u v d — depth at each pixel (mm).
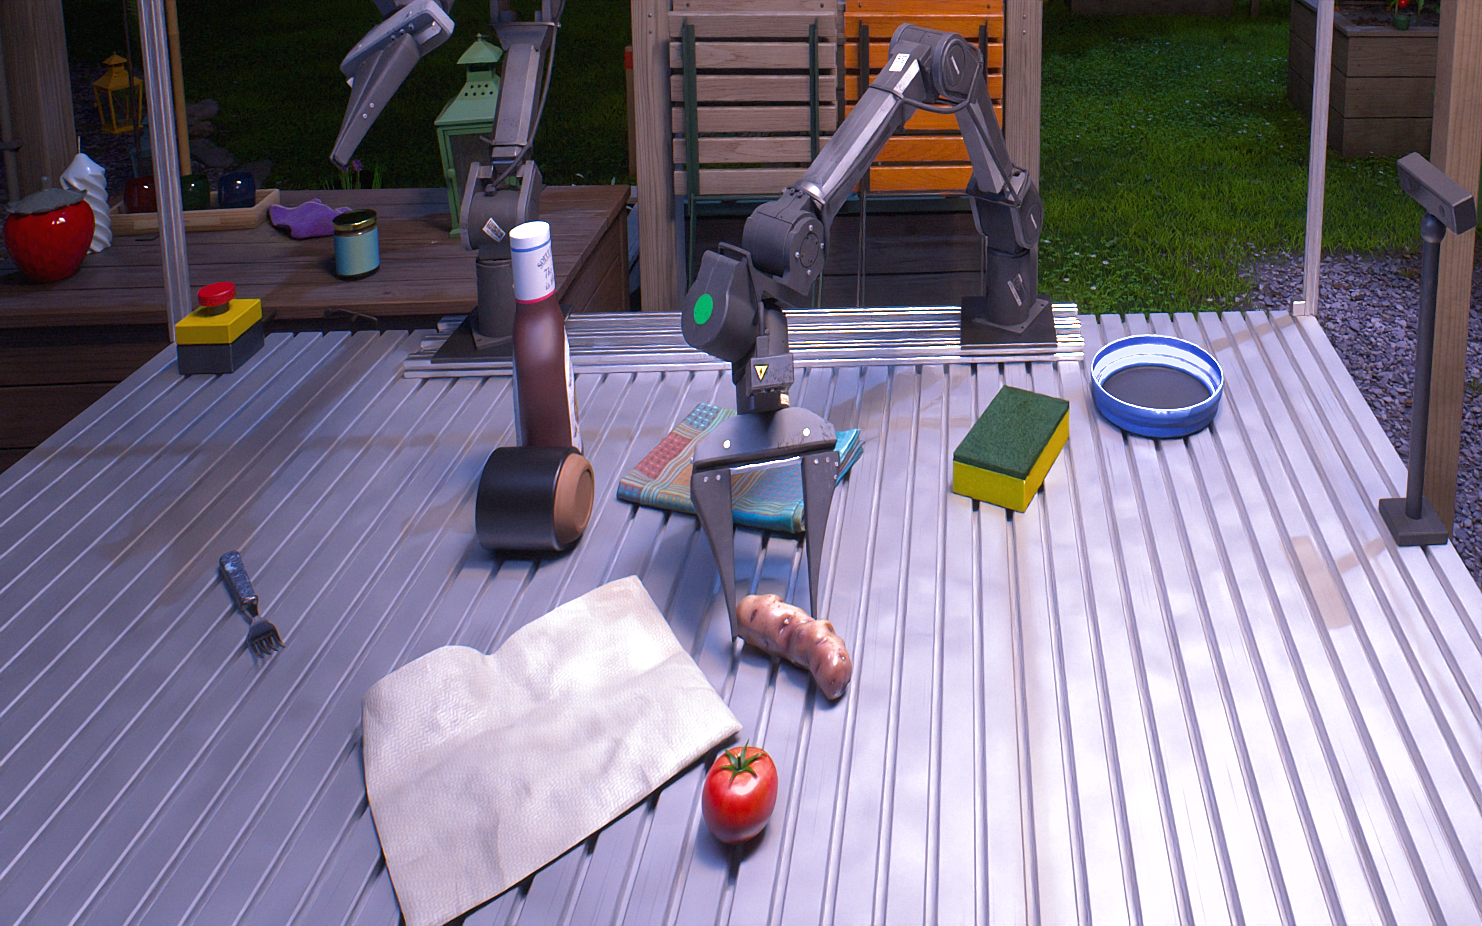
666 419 1395
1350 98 4930
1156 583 1176
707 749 934
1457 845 895
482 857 843
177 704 970
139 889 817
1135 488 1324
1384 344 3443
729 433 1088
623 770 905
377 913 807
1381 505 1270
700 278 1105
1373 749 975
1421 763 965
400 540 1180
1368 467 1357
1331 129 5104
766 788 863
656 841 867
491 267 1476
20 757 916
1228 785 934
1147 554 1196
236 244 2282
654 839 869
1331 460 1367
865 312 1620
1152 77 6018
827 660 993
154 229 2311
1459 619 1123
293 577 1118
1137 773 941
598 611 1066
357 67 1215
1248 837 890
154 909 804
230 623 1058
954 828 887
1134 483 1333
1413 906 842
